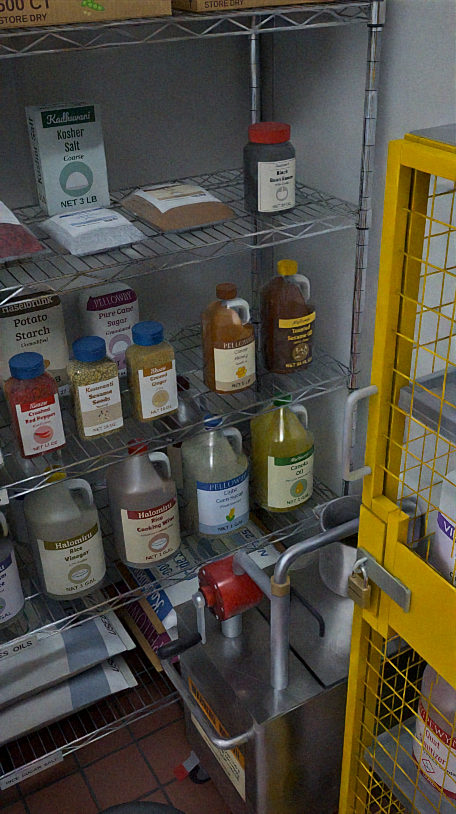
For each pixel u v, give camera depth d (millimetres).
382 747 1346
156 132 1839
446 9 1375
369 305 1797
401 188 914
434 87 1448
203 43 1803
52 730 2140
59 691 1919
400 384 1061
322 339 2003
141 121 1809
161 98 1809
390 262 958
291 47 1778
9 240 1360
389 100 1558
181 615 1716
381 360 1028
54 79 1673
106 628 1966
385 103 1570
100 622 1971
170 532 1829
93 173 1657
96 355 1537
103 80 1726
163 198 1551
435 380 1088
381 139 1609
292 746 1571
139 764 2047
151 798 1967
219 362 1714
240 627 1659
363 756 1463
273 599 1429
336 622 1686
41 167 1603
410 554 1094
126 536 1803
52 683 1870
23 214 1765
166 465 1813
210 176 1886
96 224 1460
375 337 1025
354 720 1391
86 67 1696
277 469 1936
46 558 1705
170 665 1690
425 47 1440
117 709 2192
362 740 1436
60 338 1704
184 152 1896
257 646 1638
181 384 1979
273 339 1787
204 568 1586
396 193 915
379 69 1558
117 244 1443
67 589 1748
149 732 2127
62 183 1635
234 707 1569
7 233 1361
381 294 989
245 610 1588
